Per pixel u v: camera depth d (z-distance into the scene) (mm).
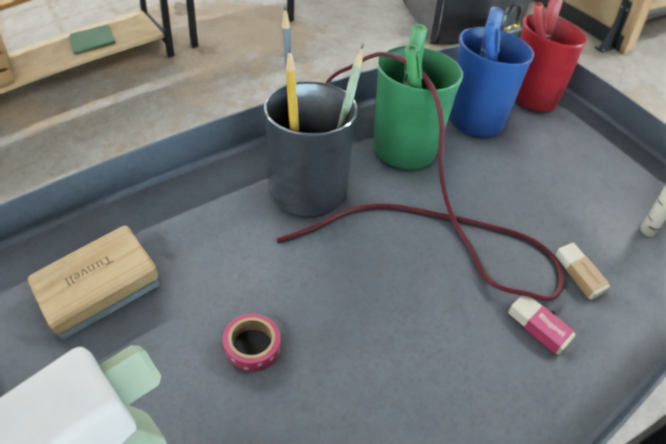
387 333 415
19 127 1858
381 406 373
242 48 2279
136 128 1865
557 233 497
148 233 472
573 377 391
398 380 387
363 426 362
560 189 541
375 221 495
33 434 114
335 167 457
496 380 389
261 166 539
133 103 1971
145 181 511
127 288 406
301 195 472
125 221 480
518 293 428
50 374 125
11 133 1833
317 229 485
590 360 402
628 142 612
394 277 453
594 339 416
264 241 472
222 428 355
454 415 369
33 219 457
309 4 2627
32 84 2064
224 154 547
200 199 504
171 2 2613
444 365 397
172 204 498
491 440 356
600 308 438
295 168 450
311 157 438
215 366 388
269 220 490
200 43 2303
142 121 1894
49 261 443
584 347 410
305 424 361
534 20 611
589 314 433
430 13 2316
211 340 402
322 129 506
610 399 377
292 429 358
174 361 388
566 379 390
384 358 400
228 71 2143
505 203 521
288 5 2412
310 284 444
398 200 516
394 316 426
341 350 403
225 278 443
